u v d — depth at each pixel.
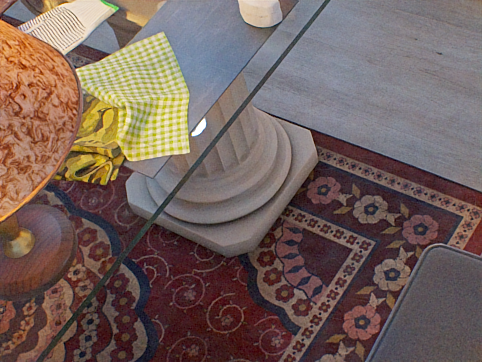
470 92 2.319
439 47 2.434
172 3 1.567
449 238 2.066
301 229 2.161
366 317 1.987
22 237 1.262
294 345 1.981
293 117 2.386
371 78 2.415
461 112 2.286
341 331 1.979
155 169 1.348
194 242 2.199
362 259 2.078
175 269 2.163
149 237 2.235
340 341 1.965
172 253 2.192
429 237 2.078
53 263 1.254
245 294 2.083
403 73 2.403
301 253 2.120
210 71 1.449
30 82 1.025
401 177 2.194
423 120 2.294
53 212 1.311
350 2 2.607
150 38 1.522
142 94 1.412
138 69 1.468
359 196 2.185
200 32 1.509
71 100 1.071
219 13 1.528
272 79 2.484
